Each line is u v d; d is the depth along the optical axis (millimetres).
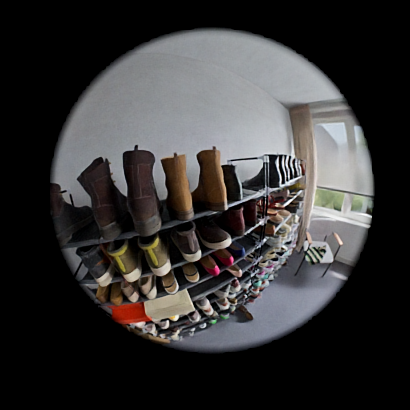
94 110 256
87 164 309
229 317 698
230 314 723
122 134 391
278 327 404
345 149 675
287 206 847
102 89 233
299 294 701
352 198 703
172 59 377
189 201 277
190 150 602
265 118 931
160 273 238
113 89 275
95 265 148
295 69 397
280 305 676
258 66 508
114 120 345
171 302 289
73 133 213
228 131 715
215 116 643
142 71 322
